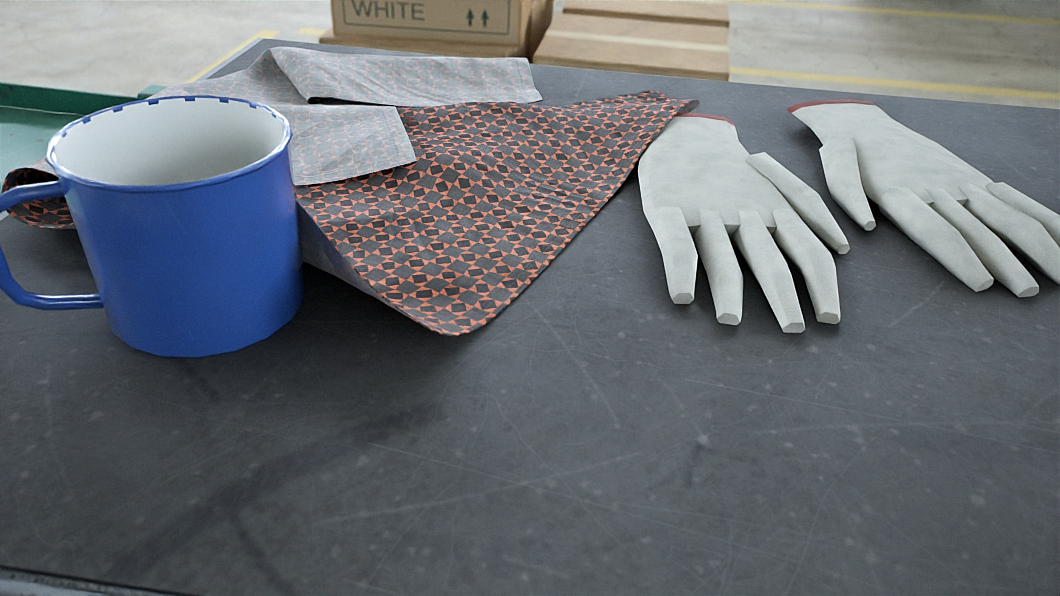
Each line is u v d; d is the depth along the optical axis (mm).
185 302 333
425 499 293
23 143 796
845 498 301
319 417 325
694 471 309
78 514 282
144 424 318
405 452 311
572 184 499
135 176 379
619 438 322
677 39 2281
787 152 552
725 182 472
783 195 476
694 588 267
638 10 2506
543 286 408
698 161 492
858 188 480
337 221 451
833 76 3395
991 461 320
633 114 560
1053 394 355
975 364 370
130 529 278
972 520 295
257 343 362
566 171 512
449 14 2135
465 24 2147
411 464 306
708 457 315
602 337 375
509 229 451
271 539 276
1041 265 432
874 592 268
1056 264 427
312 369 349
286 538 277
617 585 266
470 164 494
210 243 323
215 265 329
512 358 360
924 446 325
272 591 260
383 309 387
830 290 393
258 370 347
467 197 475
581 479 303
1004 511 299
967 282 421
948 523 293
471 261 422
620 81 654
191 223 315
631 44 2230
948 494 305
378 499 292
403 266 416
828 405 343
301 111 544
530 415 330
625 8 2519
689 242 409
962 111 625
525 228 453
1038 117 619
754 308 399
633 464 310
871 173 497
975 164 547
